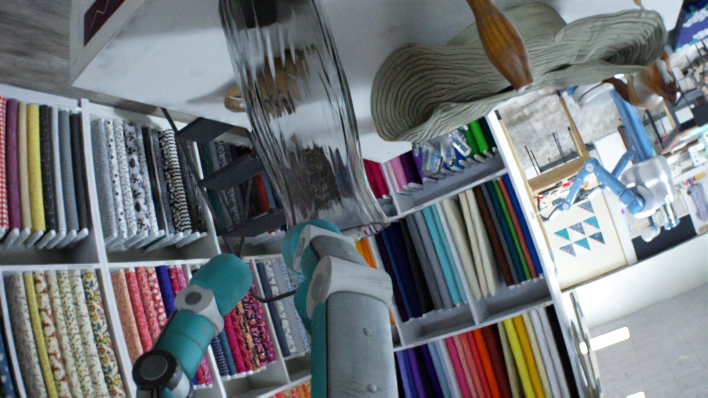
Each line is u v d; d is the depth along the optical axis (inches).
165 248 91.30
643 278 241.29
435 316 108.02
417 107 21.70
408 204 107.81
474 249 94.02
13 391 43.91
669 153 244.39
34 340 51.11
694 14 24.44
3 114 56.63
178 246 89.13
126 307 66.91
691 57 155.76
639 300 241.21
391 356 4.05
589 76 18.31
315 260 5.20
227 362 80.27
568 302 264.43
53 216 59.87
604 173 126.64
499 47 10.13
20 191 56.42
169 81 16.19
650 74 19.83
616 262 258.35
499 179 92.30
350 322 4.12
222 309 6.65
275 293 99.47
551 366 83.81
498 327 90.14
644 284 240.58
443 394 94.48
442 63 17.27
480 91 18.12
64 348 53.43
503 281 100.60
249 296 92.14
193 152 94.35
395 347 101.59
